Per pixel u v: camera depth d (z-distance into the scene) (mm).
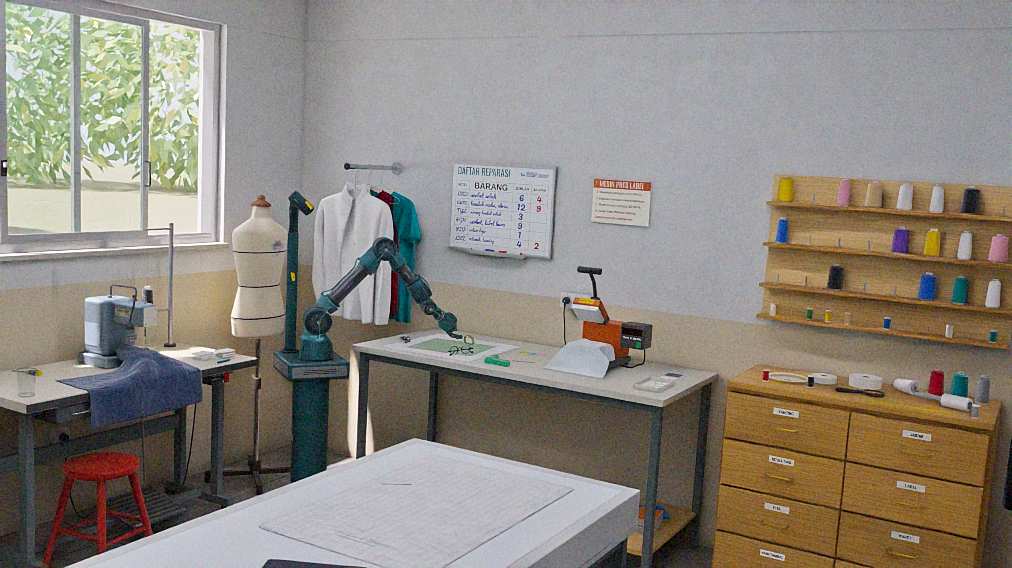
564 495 2696
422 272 5306
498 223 5011
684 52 4458
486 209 5040
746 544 4012
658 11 4504
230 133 5173
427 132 5211
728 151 4394
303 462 4497
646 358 4682
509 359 4533
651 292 4640
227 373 4541
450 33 5085
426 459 2940
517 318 5027
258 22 5256
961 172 3920
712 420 4541
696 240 4506
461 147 5110
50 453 4211
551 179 4834
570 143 4789
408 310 5198
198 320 5127
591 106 4715
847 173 4143
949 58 3907
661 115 4540
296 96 5574
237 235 4881
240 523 2369
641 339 4406
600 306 4310
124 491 4836
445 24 5095
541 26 4814
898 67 4005
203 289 5133
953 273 3947
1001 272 3859
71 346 4480
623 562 2787
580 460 4911
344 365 4475
